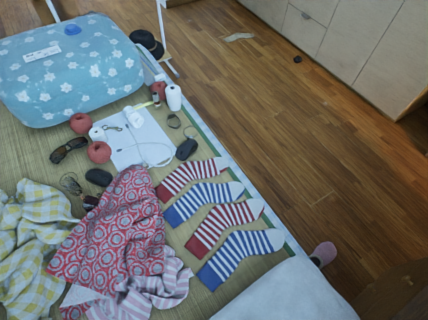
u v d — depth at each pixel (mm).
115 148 1001
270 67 2124
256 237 813
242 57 2189
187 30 2394
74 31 1032
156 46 1856
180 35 2345
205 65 2113
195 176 934
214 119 1784
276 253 799
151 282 704
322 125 1783
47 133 1033
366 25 1639
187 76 2029
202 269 758
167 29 2393
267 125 1768
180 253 790
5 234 722
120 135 1038
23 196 843
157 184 920
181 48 2234
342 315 634
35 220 707
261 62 2158
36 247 707
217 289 737
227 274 753
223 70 2084
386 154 1660
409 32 1454
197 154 998
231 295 730
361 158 1636
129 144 1014
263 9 2361
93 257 697
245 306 643
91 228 771
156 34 2342
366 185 1527
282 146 1671
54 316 689
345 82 1950
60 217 743
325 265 1267
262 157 1617
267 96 1929
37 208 752
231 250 791
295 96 1939
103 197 860
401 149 1687
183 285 719
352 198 1476
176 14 2547
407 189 1521
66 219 754
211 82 1998
